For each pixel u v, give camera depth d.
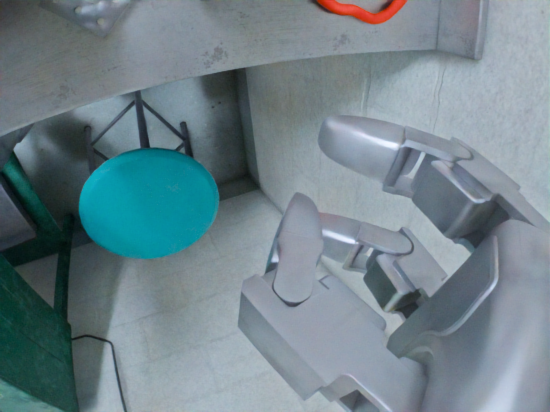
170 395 0.614
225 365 0.686
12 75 0.158
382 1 0.252
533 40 0.211
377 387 0.057
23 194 0.798
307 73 0.651
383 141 0.103
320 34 0.250
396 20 0.272
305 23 0.238
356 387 0.059
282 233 0.094
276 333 0.068
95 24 0.167
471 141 0.342
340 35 0.259
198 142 1.216
